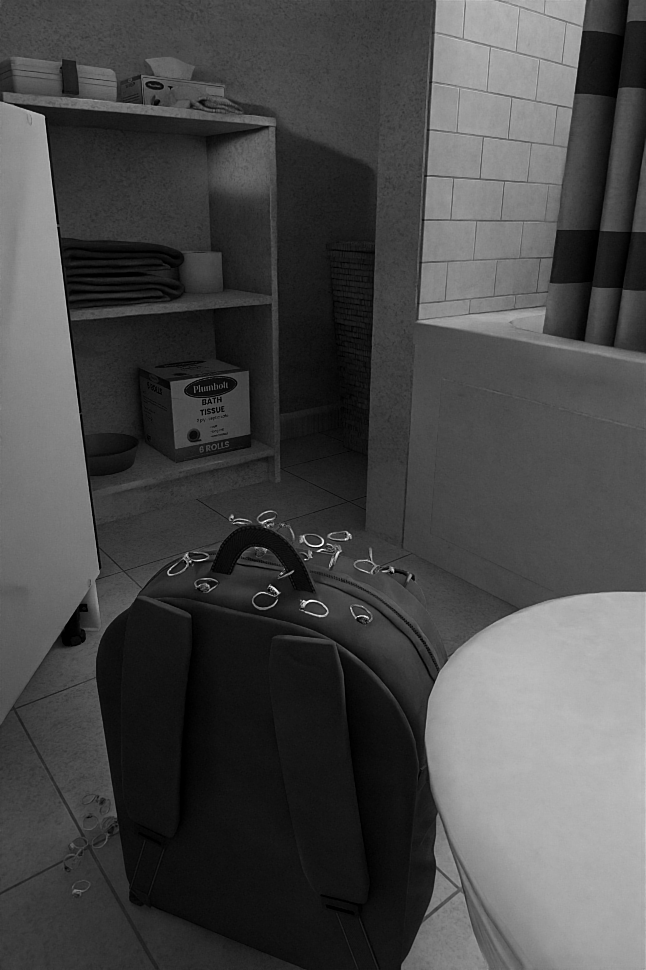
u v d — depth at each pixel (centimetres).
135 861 68.8
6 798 85.8
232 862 63.0
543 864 27.7
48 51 149.9
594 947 24.5
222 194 176.3
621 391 103.2
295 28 184.4
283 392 219.5
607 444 106.6
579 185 114.3
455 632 121.8
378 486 153.2
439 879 76.0
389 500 151.3
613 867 27.4
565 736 34.3
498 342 118.6
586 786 31.3
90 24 153.4
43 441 96.3
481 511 130.5
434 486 139.1
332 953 62.4
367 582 57.8
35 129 91.0
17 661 89.1
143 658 54.9
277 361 176.2
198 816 62.4
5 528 85.4
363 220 218.6
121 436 176.8
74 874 76.0
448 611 128.2
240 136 164.5
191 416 171.3
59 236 100.6
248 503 174.7
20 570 89.7
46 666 111.3
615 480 106.9
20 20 144.7
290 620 53.1
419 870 62.2
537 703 36.7
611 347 109.0
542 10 128.5
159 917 71.4
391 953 59.6
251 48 178.6
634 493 104.8
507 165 135.3
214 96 146.0
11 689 87.5
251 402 188.1
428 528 143.8
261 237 167.0
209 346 195.6
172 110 140.4
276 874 61.2
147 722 57.1
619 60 109.6
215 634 53.6
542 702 36.8
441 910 72.5
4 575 85.3
